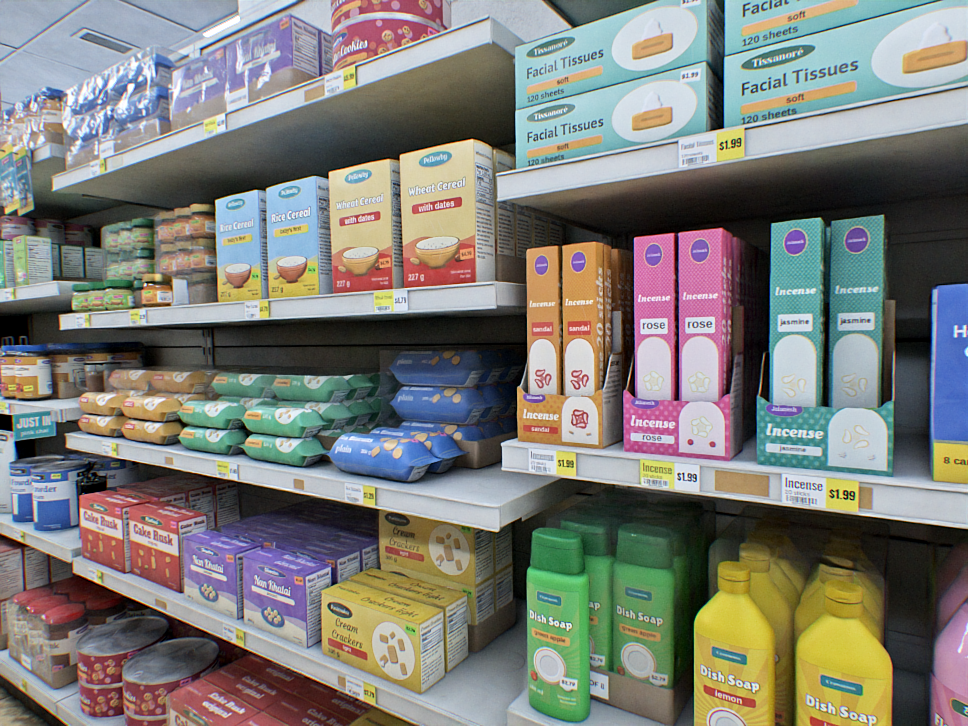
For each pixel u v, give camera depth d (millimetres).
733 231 955
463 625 972
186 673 1294
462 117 1010
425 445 923
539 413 750
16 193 1435
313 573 1029
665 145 634
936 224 813
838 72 556
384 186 872
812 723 598
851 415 566
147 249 1440
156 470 1964
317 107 953
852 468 568
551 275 742
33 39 4217
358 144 1141
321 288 964
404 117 1004
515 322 1185
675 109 639
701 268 643
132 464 1771
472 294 780
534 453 737
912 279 831
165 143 1157
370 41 889
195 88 1132
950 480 526
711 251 637
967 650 535
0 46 4323
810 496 573
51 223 1947
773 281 606
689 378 656
